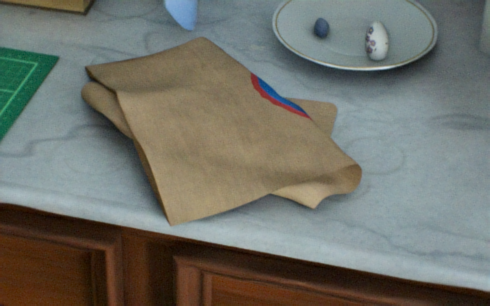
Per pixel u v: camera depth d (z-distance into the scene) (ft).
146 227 3.246
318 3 4.046
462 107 3.650
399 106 3.647
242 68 3.656
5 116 3.541
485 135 3.538
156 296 3.594
